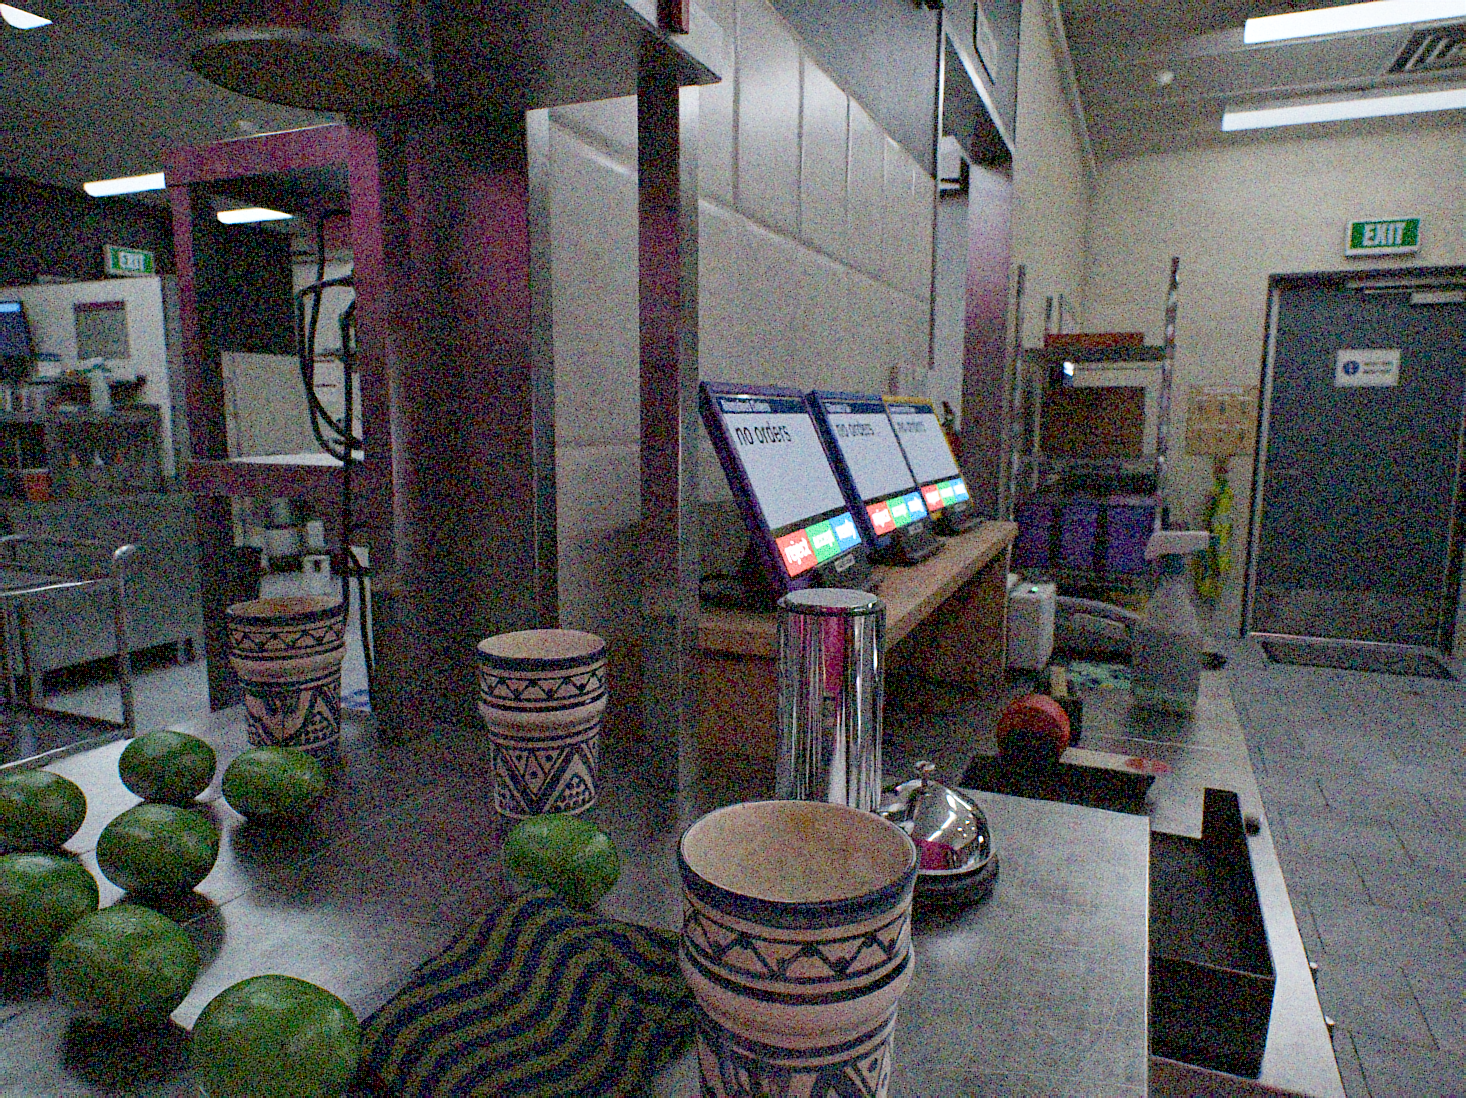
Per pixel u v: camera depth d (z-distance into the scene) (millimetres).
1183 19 3710
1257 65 4193
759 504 766
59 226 6564
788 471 859
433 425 763
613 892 514
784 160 1178
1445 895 2671
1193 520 5764
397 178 701
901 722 1336
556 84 613
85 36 3934
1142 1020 408
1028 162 3238
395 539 723
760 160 1109
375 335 705
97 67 4290
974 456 3047
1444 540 5403
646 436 626
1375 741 3931
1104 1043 393
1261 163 5393
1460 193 5055
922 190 1855
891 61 1610
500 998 382
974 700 1441
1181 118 4948
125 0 491
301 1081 330
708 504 1035
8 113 4965
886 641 761
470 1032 370
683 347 614
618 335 840
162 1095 360
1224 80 4383
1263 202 5413
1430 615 5474
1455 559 5283
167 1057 382
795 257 1234
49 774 560
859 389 1540
